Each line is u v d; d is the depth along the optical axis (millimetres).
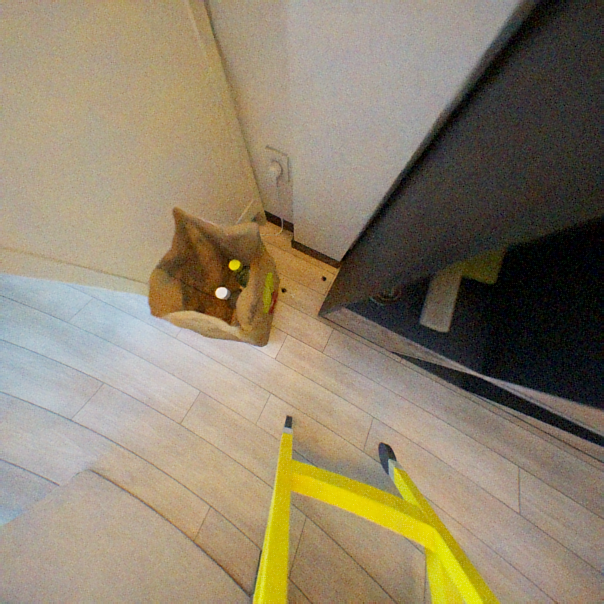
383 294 324
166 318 311
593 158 63
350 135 279
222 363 635
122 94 258
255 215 664
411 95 222
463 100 243
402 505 395
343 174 339
